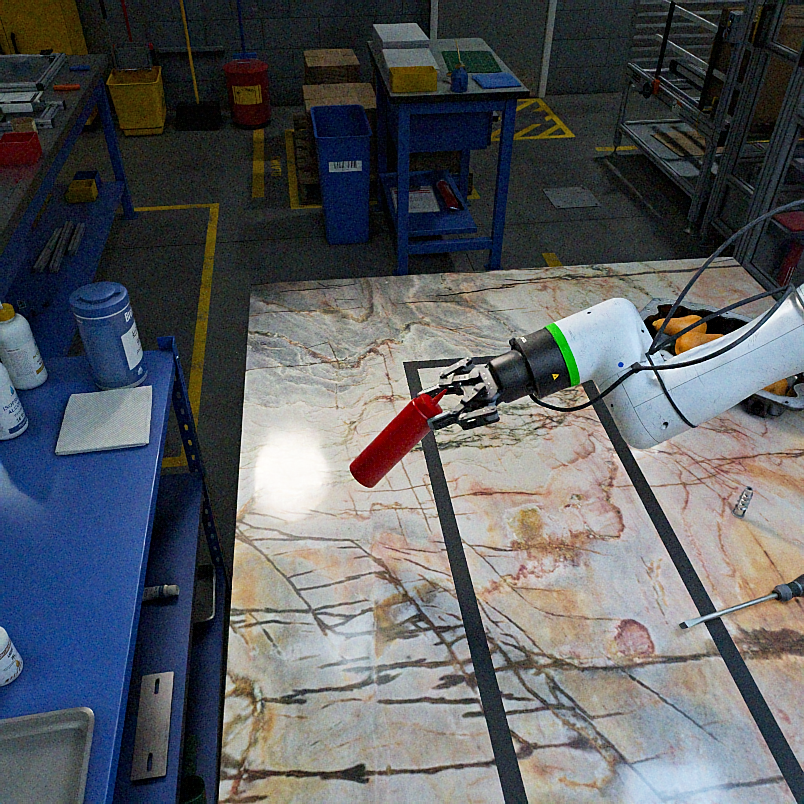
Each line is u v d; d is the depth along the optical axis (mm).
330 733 982
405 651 1077
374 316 1769
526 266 3743
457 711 1007
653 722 997
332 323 1745
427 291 1860
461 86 3056
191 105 5275
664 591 1162
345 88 4333
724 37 3440
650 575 1185
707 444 1427
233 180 4552
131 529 1223
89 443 1371
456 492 1324
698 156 4340
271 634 1098
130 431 1398
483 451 1407
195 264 3736
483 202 4329
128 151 4909
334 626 1109
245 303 3453
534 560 1207
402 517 1277
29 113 2984
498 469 1370
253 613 1126
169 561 1645
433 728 989
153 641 1489
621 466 1378
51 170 2811
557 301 1827
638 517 1281
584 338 1095
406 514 1283
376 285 1881
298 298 1830
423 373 1596
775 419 1485
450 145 3627
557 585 1169
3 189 2411
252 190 4437
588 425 1467
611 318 1098
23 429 1400
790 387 1531
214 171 4658
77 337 3229
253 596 1149
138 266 3717
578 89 5898
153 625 1518
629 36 5711
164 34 5217
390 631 1103
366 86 4368
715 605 1142
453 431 1451
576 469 1371
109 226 3601
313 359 1633
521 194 4420
